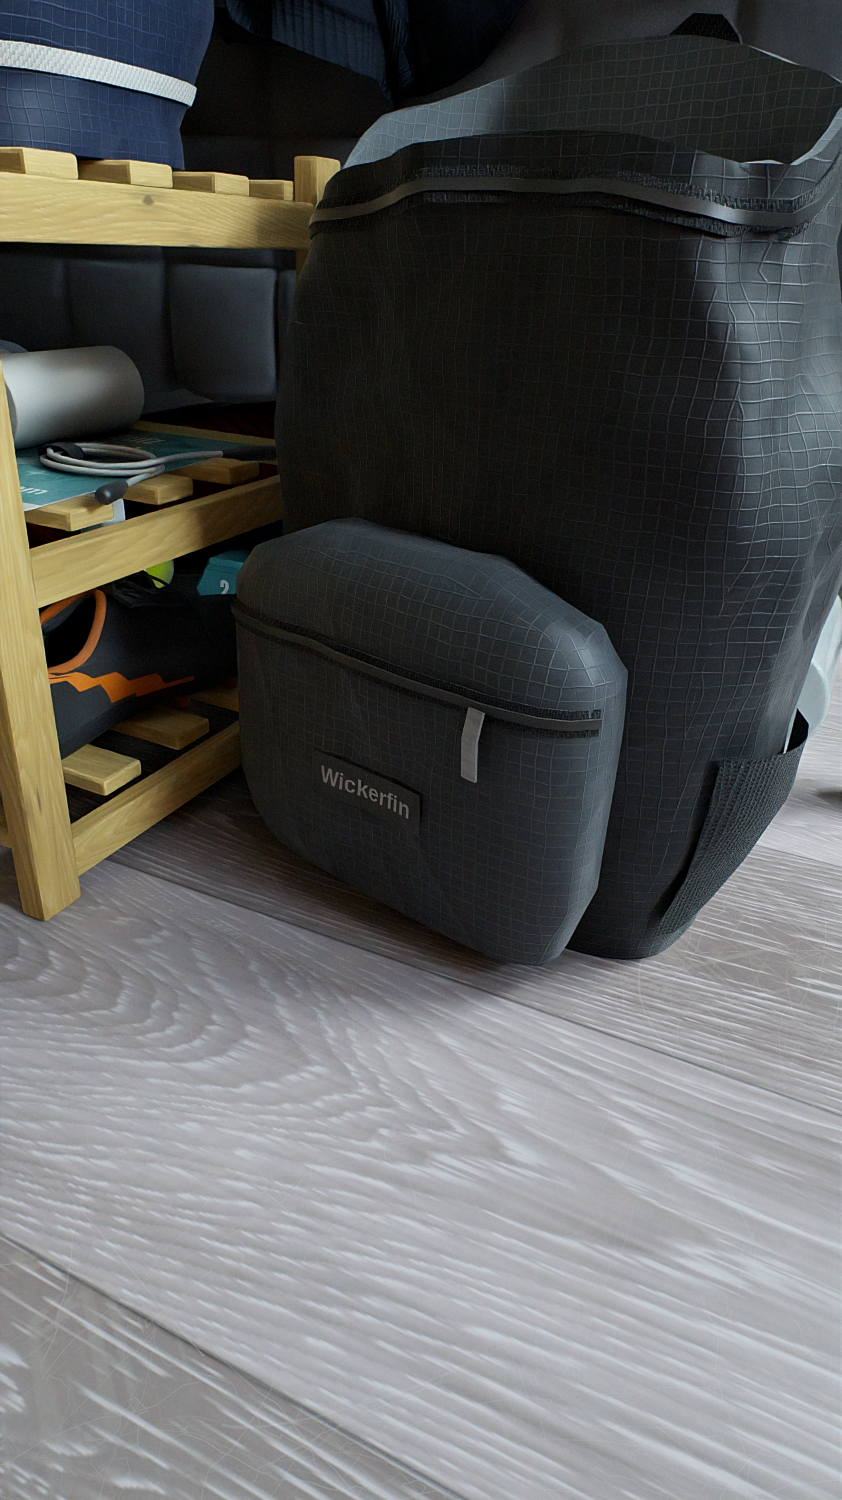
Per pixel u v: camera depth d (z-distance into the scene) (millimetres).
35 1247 326
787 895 521
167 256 658
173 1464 269
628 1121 381
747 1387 292
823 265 338
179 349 676
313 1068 401
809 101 372
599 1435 279
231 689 631
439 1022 427
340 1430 278
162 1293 313
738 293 322
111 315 691
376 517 437
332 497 462
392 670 404
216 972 452
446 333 376
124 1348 297
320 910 497
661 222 315
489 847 411
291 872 526
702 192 308
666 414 335
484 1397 288
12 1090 386
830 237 336
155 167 447
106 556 459
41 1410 281
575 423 356
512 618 370
